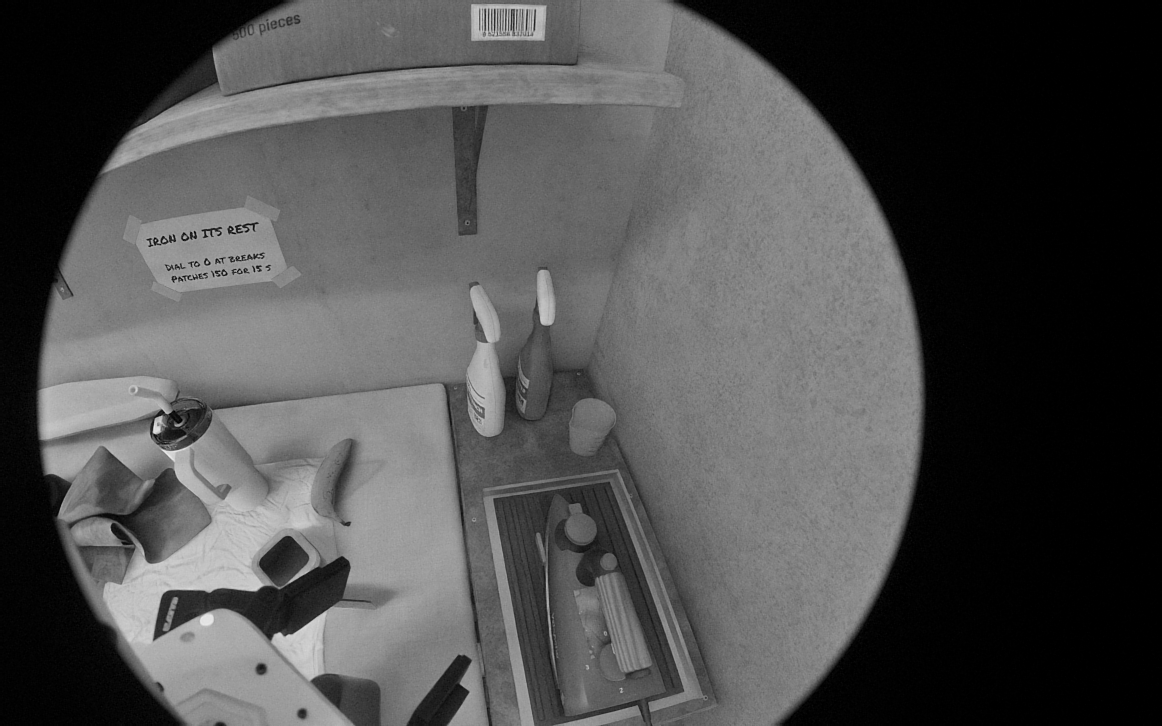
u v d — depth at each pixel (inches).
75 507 18.85
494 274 24.72
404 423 28.14
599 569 16.06
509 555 22.07
